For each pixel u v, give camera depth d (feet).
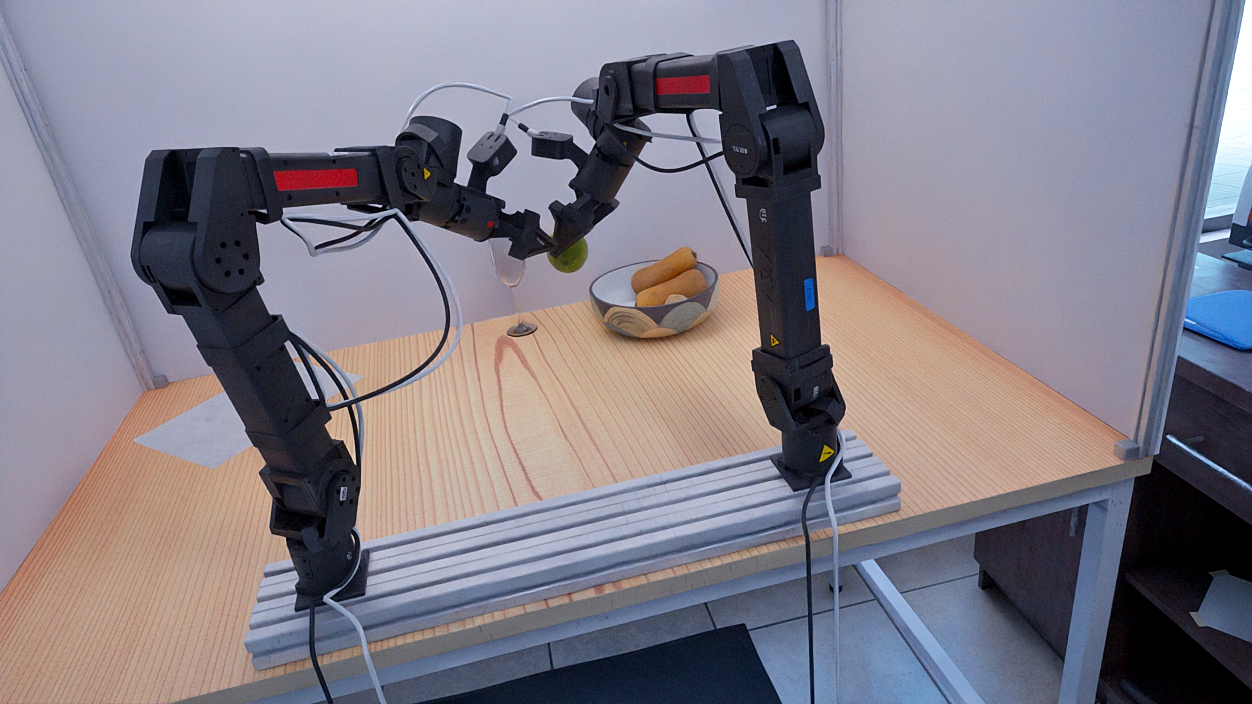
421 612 2.707
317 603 2.674
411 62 4.425
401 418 4.076
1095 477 3.057
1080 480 3.046
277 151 4.457
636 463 3.455
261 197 2.301
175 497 3.660
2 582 3.198
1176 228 2.698
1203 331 4.016
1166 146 2.749
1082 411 3.400
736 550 2.868
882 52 4.402
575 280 5.136
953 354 3.978
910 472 3.166
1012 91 3.447
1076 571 5.062
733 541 2.850
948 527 3.040
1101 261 3.145
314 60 4.318
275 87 4.329
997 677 5.646
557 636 2.838
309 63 4.319
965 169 3.883
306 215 2.376
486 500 3.344
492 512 3.040
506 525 2.957
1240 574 4.637
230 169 2.139
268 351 2.343
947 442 3.317
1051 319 3.497
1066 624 5.271
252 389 2.350
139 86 4.191
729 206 3.184
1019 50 3.355
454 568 2.775
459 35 4.423
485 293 5.041
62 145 4.222
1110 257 3.096
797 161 2.611
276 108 4.371
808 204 2.661
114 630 2.899
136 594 3.068
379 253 4.801
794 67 2.566
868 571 5.741
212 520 3.457
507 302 5.096
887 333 4.270
